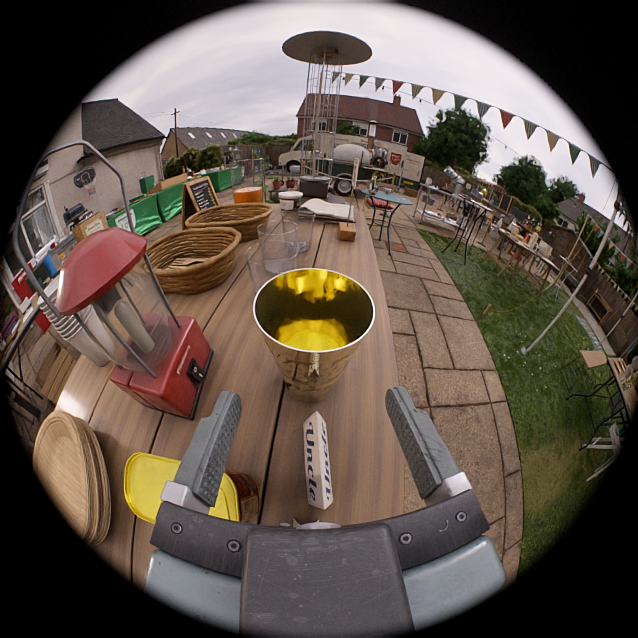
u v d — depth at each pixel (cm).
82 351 15.4
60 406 11.2
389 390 12.2
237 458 16.7
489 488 63.8
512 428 90.0
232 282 37.0
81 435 8.4
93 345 17.1
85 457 7.0
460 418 101.2
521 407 100.1
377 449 18.6
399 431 10.1
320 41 33.6
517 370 126.5
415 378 122.6
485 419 98.6
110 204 284.8
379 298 36.4
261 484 15.2
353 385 24.2
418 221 388.8
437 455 6.9
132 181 329.7
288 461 17.3
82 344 15.0
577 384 104.9
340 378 24.8
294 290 19.1
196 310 30.8
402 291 188.2
